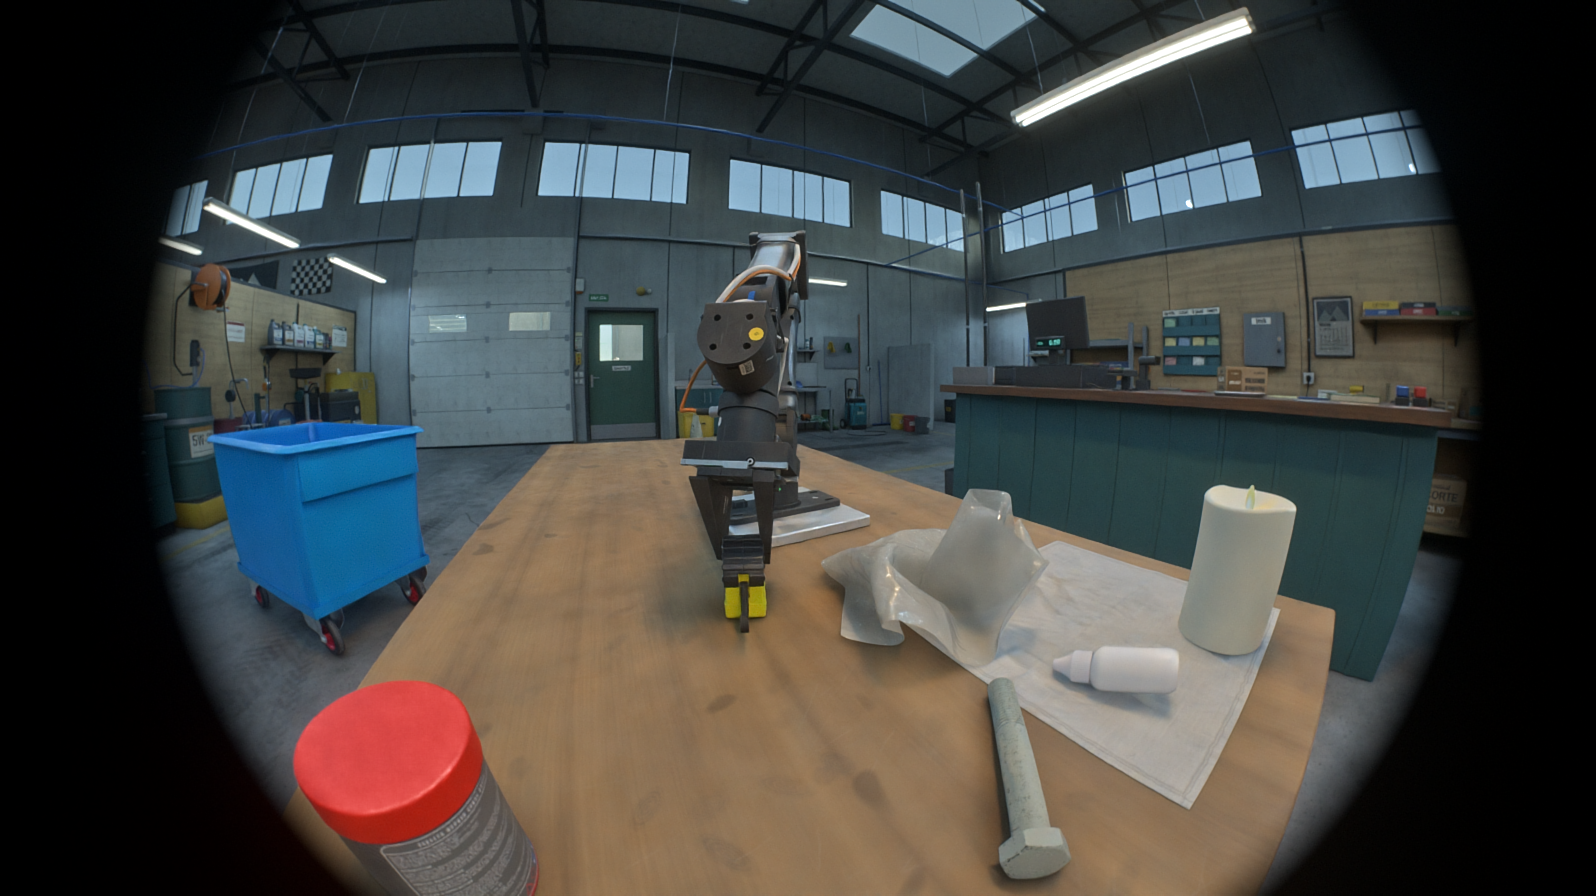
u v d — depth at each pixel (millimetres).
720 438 392
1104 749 174
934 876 120
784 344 463
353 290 4332
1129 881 89
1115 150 6327
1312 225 3435
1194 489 1298
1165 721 179
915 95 7236
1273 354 2156
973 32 5278
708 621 354
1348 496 741
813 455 1180
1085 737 188
